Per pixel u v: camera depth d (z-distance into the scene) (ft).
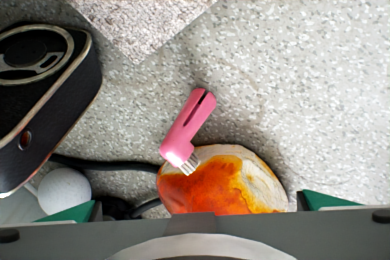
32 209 2.406
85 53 1.757
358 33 1.502
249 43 1.634
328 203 0.823
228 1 1.583
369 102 1.606
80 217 0.821
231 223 0.683
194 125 1.726
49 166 2.276
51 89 1.674
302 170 1.829
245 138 1.838
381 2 1.436
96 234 0.675
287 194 1.910
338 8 1.483
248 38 1.626
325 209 0.755
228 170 1.792
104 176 2.193
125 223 0.697
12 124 1.609
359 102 1.617
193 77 1.774
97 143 2.101
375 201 1.796
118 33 1.731
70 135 2.129
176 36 1.710
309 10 1.514
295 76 1.642
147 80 1.846
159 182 1.894
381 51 1.508
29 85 1.695
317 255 0.607
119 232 0.677
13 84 1.700
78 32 1.813
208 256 0.451
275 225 0.673
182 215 0.685
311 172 1.821
